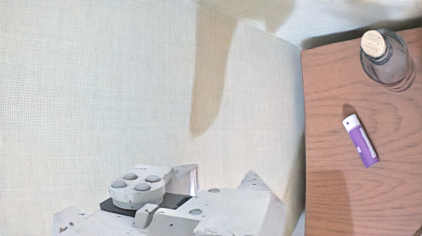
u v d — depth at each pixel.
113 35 0.175
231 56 0.251
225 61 0.245
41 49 0.143
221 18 0.247
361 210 0.243
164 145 0.197
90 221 0.063
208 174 0.223
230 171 0.240
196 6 0.227
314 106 0.288
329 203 0.269
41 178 0.138
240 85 0.256
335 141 0.269
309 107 0.292
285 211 0.104
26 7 0.136
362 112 0.250
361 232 0.240
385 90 0.233
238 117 0.251
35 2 0.140
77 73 0.158
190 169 0.172
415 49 0.209
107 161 0.167
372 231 0.231
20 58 0.134
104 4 0.171
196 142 0.217
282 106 0.302
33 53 0.140
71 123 0.154
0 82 0.126
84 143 0.158
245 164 0.253
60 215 0.063
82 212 0.067
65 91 0.152
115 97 0.174
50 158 0.143
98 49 0.168
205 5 0.231
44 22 0.144
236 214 0.091
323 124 0.280
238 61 0.257
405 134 0.217
